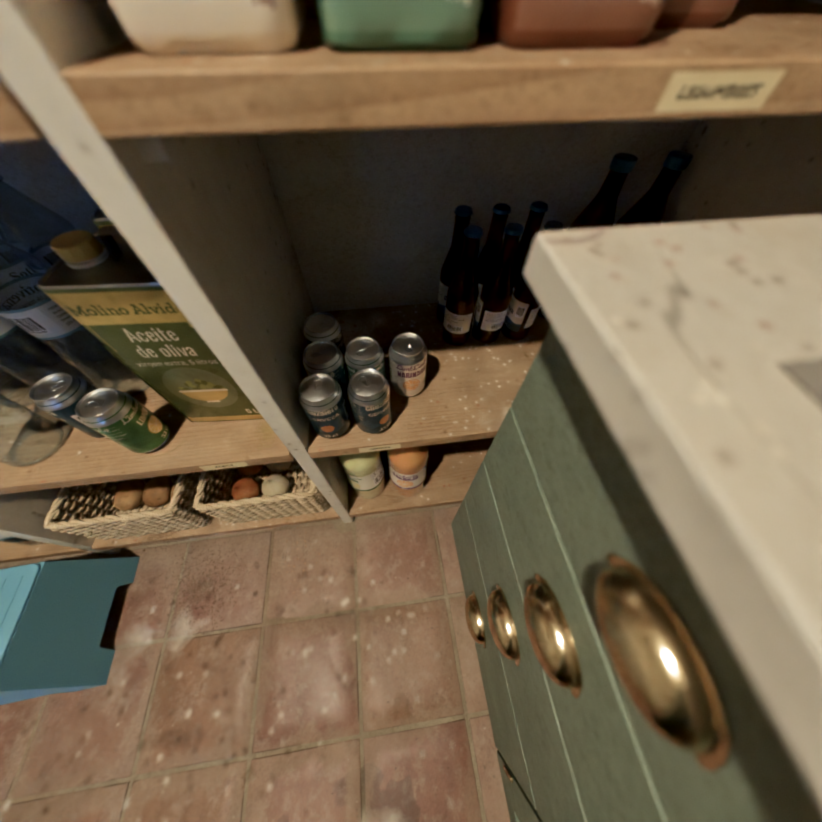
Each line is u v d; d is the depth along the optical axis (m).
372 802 0.654
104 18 0.186
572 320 0.163
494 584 0.502
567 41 0.189
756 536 0.092
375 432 0.529
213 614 0.833
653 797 0.198
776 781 0.127
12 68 0.151
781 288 0.159
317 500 0.789
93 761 0.683
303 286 0.635
